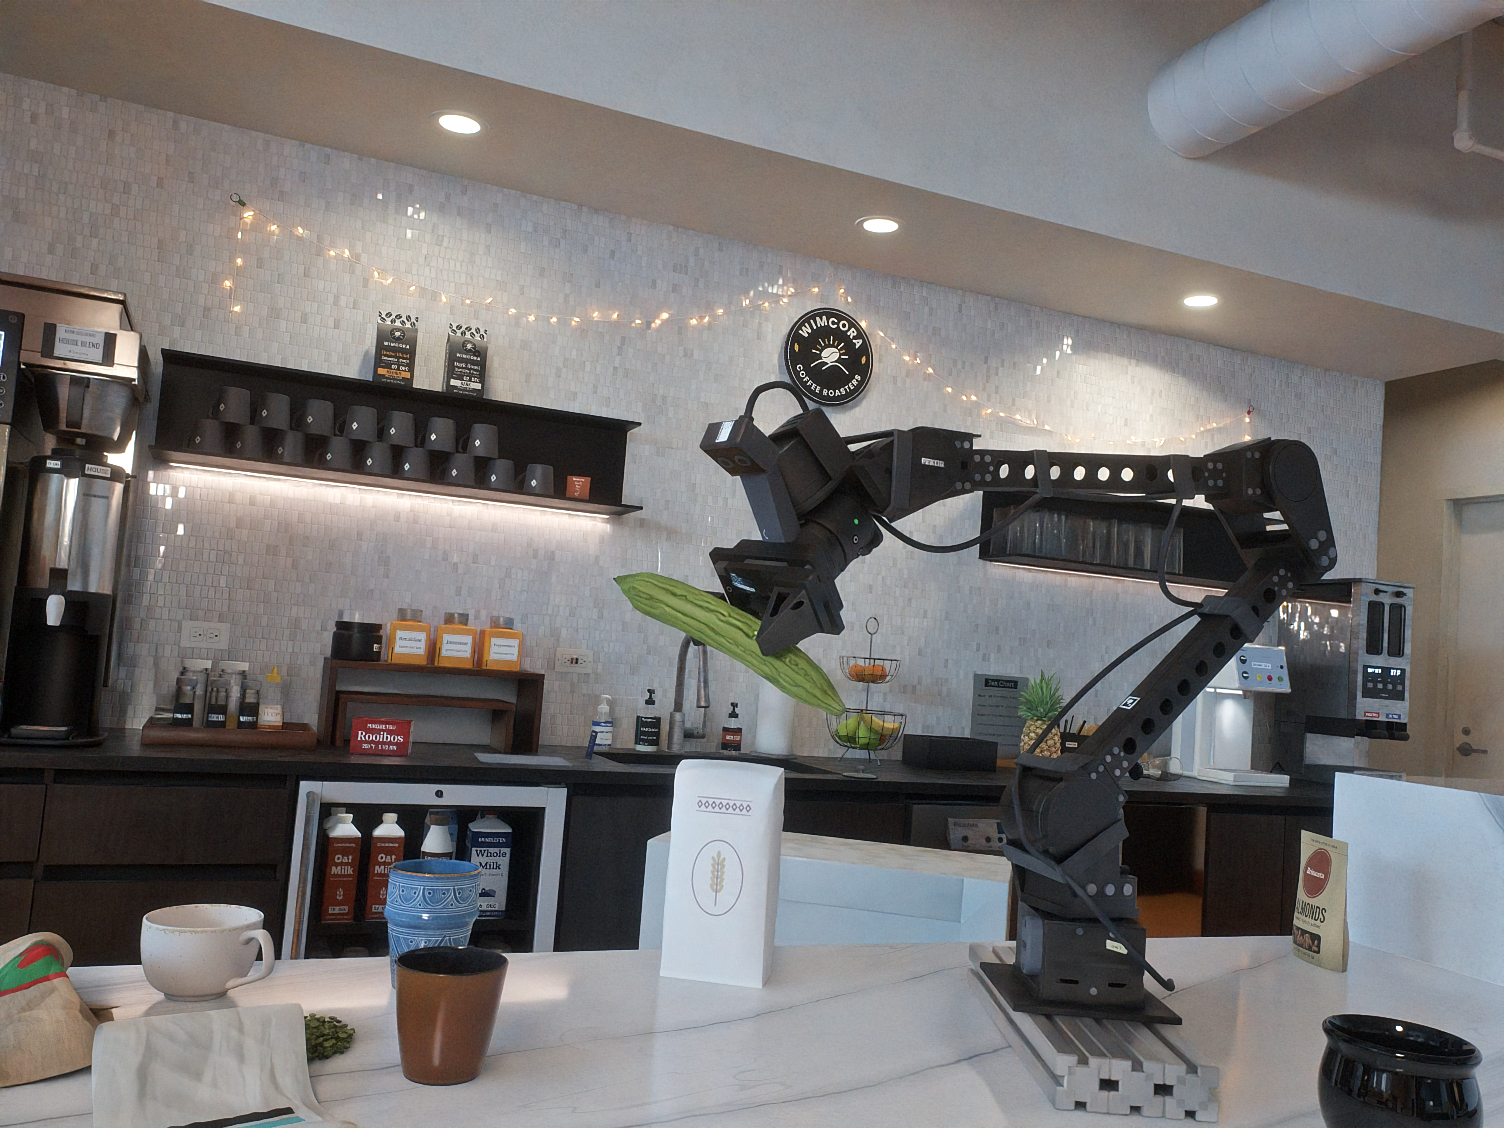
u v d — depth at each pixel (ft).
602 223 12.013
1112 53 11.771
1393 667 14.298
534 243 11.737
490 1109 2.665
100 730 9.868
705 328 12.412
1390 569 19.934
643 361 12.138
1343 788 5.417
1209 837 12.076
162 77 9.868
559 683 11.703
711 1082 2.933
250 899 8.612
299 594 10.804
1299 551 3.753
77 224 10.216
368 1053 2.960
